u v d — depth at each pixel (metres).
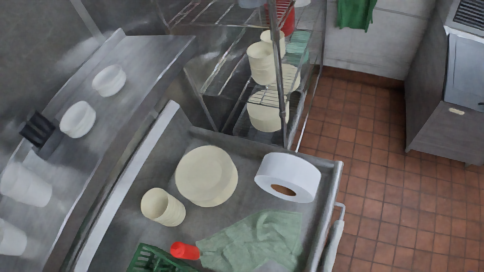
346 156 1.853
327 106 2.180
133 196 0.813
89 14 0.527
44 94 0.467
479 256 1.131
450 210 1.401
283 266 0.743
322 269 0.728
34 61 0.418
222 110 1.479
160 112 0.941
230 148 1.061
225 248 0.796
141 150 0.845
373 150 1.836
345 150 1.886
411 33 1.598
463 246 1.218
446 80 1.096
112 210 0.729
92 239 0.660
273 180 0.750
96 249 0.657
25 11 0.355
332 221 1.579
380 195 1.612
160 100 0.924
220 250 0.809
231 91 1.537
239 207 0.900
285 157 0.747
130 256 0.828
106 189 0.735
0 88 0.349
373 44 1.861
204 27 1.077
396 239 1.400
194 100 1.160
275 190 0.839
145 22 0.736
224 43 1.298
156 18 0.778
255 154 1.017
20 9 0.341
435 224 1.379
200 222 0.887
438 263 1.214
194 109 1.179
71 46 0.507
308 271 0.665
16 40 0.358
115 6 0.600
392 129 1.913
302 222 0.825
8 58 0.351
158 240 0.863
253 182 0.953
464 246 1.215
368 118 2.025
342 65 2.210
